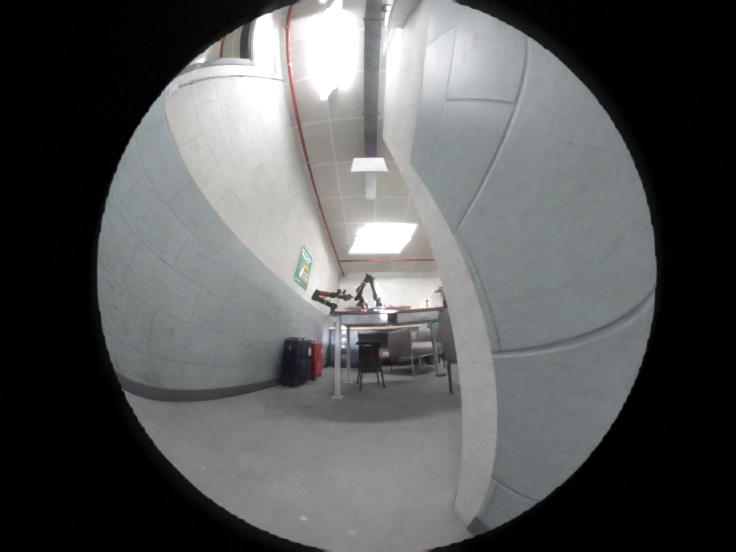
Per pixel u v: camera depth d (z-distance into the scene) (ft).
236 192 2.124
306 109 2.991
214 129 0.841
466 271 0.716
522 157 0.252
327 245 10.139
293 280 5.284
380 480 0.509
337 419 1.865
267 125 2.273
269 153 2.867
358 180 6.201
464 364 0.656
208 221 1.540
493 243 0.500
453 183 0.743
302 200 5.734
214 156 1.191
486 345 0.514
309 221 6.756
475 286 0.637
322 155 4.882
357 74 2.067
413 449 0.988
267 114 2.034
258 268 3.239
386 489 0.383
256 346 2.802
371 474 0.600
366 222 8.721
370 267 13.590
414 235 9.896
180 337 0.842
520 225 0.348
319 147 4.534
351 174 5.887
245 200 2.478
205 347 1.320
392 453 0.955
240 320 2.424
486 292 0.554
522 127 0.188
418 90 0.786
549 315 0.236
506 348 0.394
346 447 1.071
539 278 0.285
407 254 11.940
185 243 1.089
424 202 1.268
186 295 1.118
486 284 0.556
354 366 8.426
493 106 0.244
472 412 0.469
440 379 4.161
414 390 3.477
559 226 0.197
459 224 0.752
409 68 0.722
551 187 0.189
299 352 3.967
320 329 8.017
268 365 3.086
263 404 1.751
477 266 0.620
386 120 3.094
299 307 5.667
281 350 3.917
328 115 3.396
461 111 0.439
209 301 1.628
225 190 1.792
